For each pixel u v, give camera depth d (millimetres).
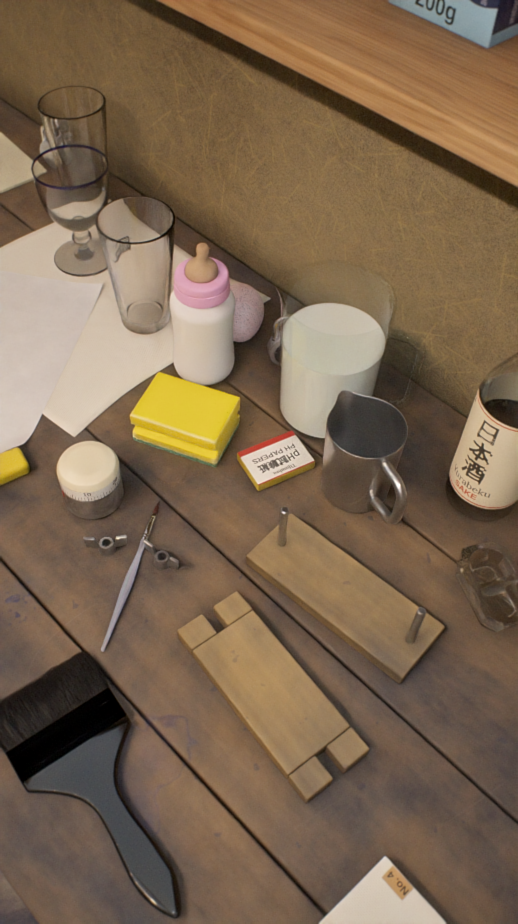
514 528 852
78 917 621
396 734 715
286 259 1063
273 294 1063
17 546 820
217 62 949
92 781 674
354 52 559
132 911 625
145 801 675
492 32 560
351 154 877
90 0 1057
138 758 696
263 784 686
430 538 842
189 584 800
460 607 794
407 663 739
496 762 703
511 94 531
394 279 937
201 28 936
